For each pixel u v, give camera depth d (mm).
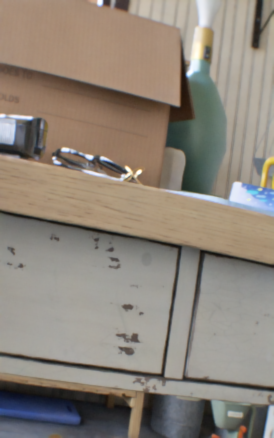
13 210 563
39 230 615
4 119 641
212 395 684
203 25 1271
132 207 590
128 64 1005
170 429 3022
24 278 616
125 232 592
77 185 575
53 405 3035
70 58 974
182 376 673
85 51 985
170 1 3204
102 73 987
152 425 3104
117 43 1006
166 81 1022
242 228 622
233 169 3396
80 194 576
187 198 604
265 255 632
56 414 2921
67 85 1014
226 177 3390
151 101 1055
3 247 607
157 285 652
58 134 1019
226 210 615
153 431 3070
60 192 571
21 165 560
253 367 692
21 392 3225
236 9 3305
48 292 623
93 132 1034
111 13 1013
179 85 1029
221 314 674
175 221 603
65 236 622
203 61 1270
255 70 3369
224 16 3290
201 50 1266
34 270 617
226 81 3336
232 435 2990
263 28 3254
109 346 646
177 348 667
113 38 1005
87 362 641
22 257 613
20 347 622
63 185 571
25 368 628
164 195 597
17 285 615
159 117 1062
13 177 559
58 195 571
